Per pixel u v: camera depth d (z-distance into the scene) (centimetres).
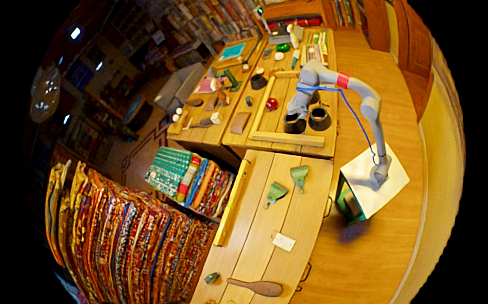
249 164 87.9
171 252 120.2
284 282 54.4
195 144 141.4
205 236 156.8
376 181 61.6
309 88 52.6
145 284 90.9
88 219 61.1
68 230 46.2
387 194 57.4
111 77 558.8
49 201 37.4
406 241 75.7
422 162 94.2
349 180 71.1
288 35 124.5
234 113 118.9
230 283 58.6
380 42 157.2
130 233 87.4
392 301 41.6
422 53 79.3
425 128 89.6
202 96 154.2
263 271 60.7
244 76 139.4
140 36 452.0
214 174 140.7
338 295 87.6
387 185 59.1
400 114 127.2
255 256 65.8
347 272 96.4
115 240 76.8
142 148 336.2
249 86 126.2
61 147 212.6
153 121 368.3
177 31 371.2
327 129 82.1
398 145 118.9
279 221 69.2
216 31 310.9
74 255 43.9
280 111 101.5
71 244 46.2
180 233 127.4
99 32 394.3
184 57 373.8
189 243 138.9
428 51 61.6
